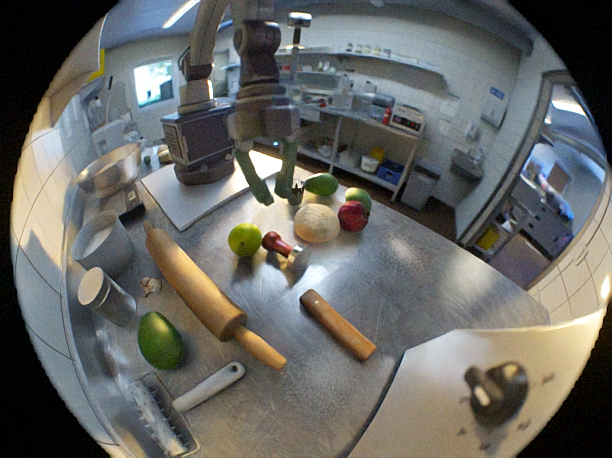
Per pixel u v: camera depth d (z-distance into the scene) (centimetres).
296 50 53.2
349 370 22.4
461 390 8.4
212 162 50.2
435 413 8.8
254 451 12.1
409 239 44.2
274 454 12.2
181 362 19.1
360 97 208.1
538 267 169.4
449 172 206.2
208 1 11.2
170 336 17.7
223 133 47.4
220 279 30.7
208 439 11.8
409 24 112.6
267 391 19.1
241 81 15.6
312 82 238.0
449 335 15.6
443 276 36.5
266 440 13.7
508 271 157.4
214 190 47.6
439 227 199.8
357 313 28.6
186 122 35.9
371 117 197.3
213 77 345.0
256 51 13.7
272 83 16.2
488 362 7.8
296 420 16.5
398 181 209.8
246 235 30.8
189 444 10.1
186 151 40.1
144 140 77.5
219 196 45.7
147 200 43.9
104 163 45.2
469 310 30.1
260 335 25.0
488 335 9.8
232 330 21.6
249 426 14.8
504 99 104.3
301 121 281.0
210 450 10.5
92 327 15.6
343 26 153.9
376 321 27.8
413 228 47.7
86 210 36.5
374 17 126.1
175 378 17.1
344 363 23.2
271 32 12.3
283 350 23.8
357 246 40.5
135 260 29.4
